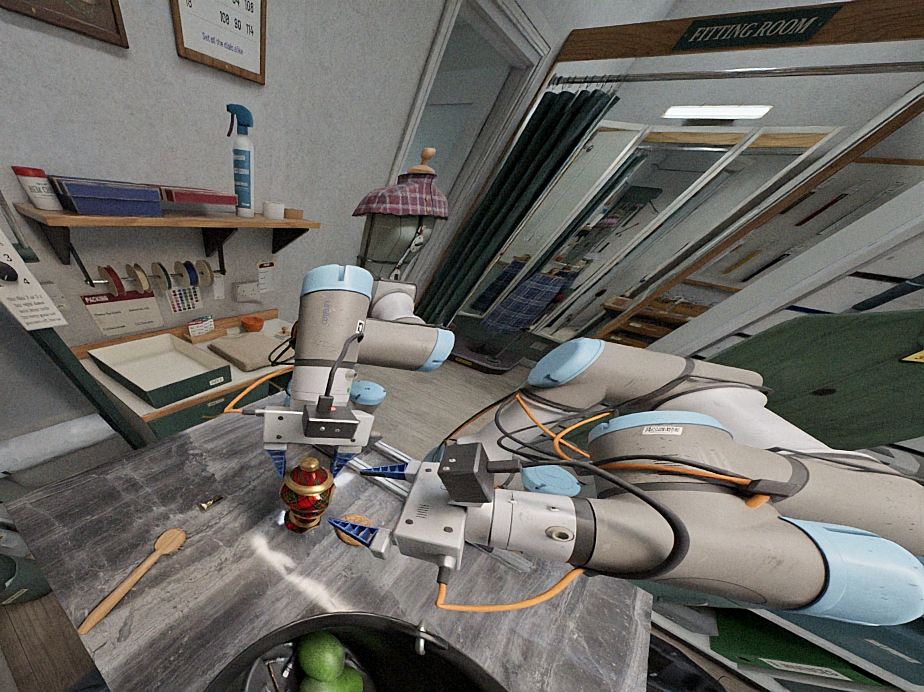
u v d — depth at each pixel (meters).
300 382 0.245
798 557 0.116
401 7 0.809
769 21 1.010
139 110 0.651
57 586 0.436
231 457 0.667
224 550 0.503
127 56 0.585
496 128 1.451
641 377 0.271
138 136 0.681
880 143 1.462
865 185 1.537
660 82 1.720
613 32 1.198
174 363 1.034
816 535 0.118
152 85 0.634
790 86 1.509
